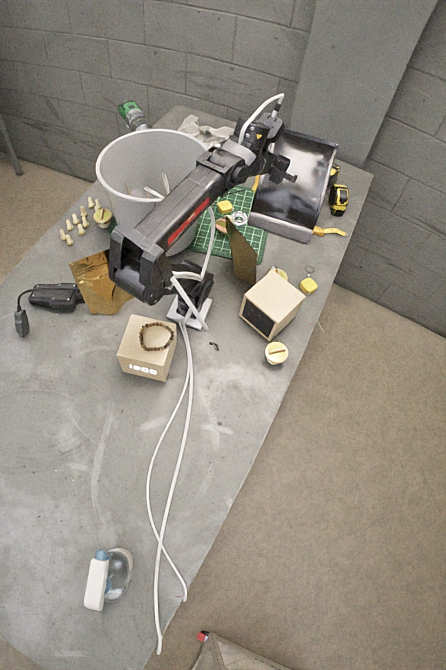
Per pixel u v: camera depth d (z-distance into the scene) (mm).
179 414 850
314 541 1479
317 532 1495
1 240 2140
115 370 892
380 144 1270
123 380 882
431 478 1586
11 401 853
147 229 564
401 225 1515
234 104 1438
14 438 815
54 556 711
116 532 738
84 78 1643
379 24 830
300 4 984
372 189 1452
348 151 1224
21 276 1006
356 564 1432
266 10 1048
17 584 680
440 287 1660
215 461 806
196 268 824
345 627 1318
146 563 713
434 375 1813
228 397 869
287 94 1291
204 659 1159
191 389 868
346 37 902
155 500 768
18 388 867
